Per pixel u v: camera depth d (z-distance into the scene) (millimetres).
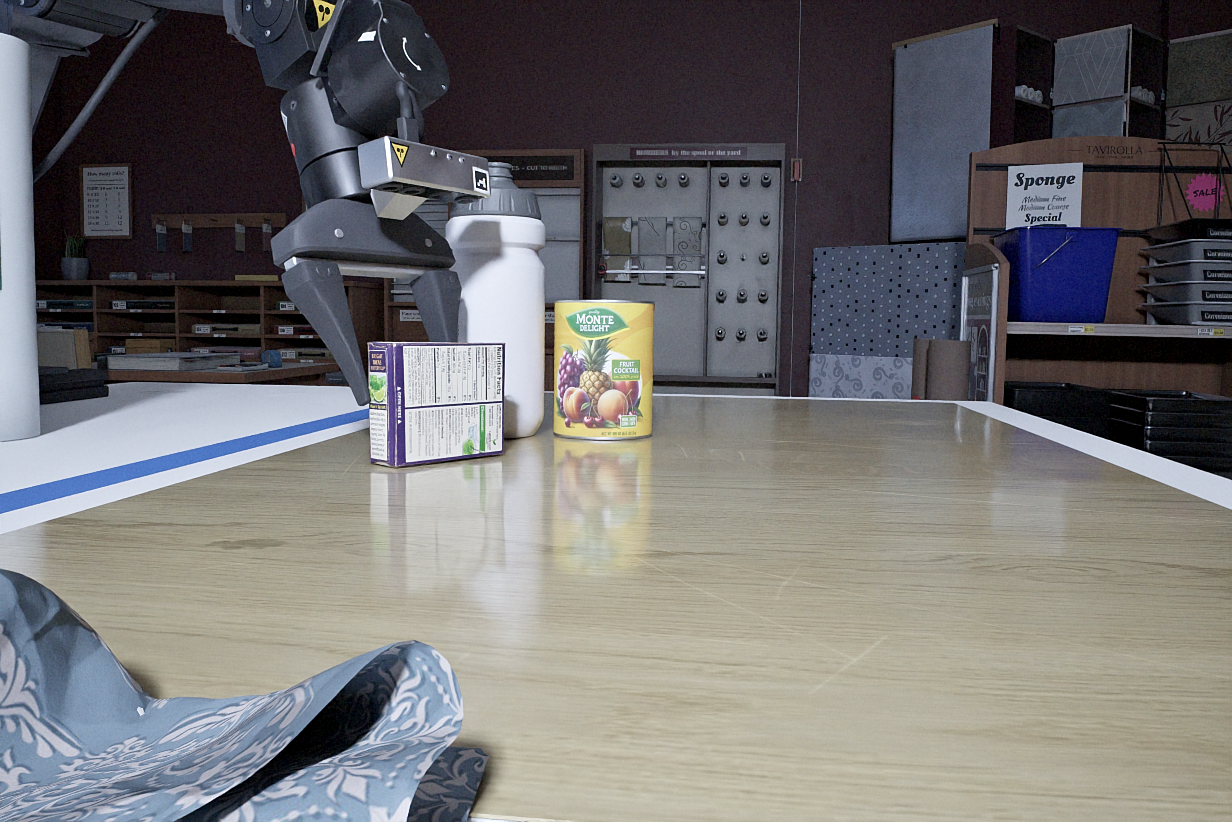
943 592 326
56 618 192
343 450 650
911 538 408
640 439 735
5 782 168
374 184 562
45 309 5372
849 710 225
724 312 5350
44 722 185
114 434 725
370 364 582
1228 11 4814
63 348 2945
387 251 617
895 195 4764
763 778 191
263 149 5602
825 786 187
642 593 320
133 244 5755
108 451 635
